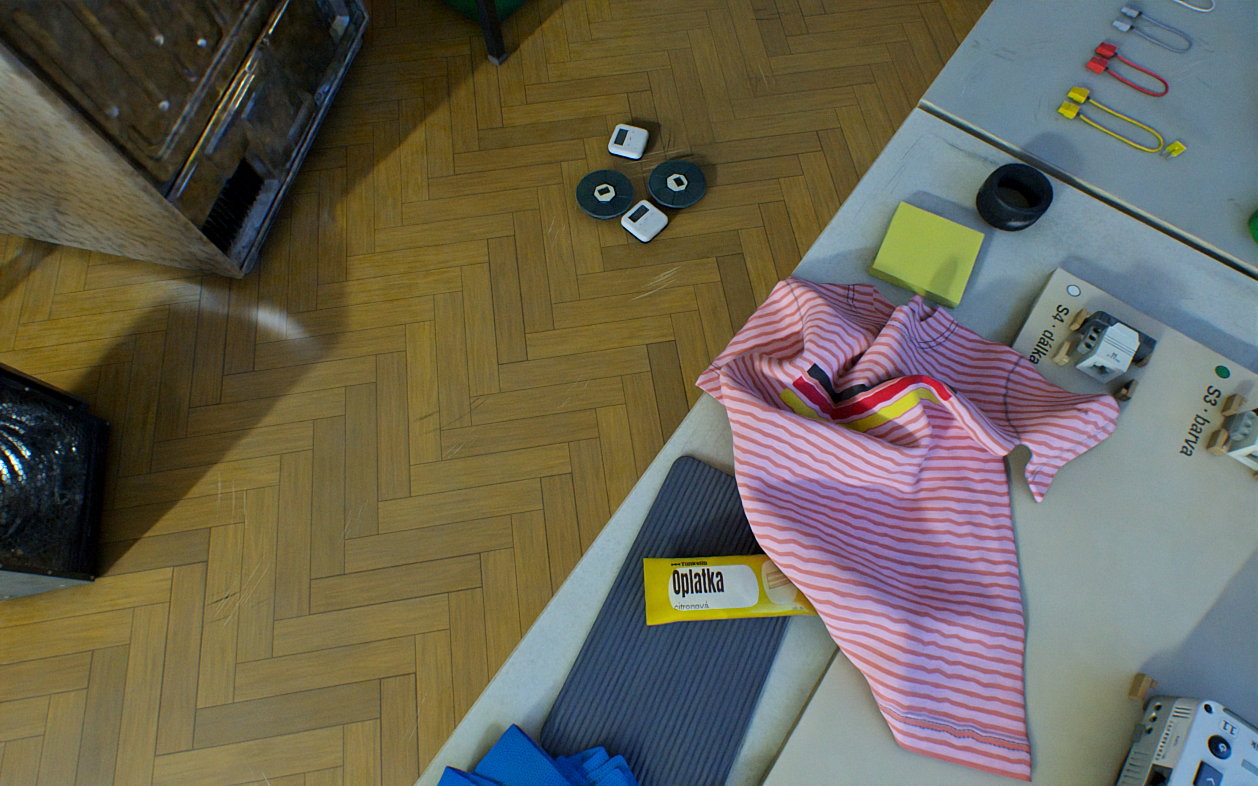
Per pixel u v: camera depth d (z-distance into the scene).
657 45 1.634
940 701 0.428
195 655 1.117
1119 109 0.636
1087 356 0.513
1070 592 0.460
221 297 1.370
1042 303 0.544
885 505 0.482
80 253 1.408
